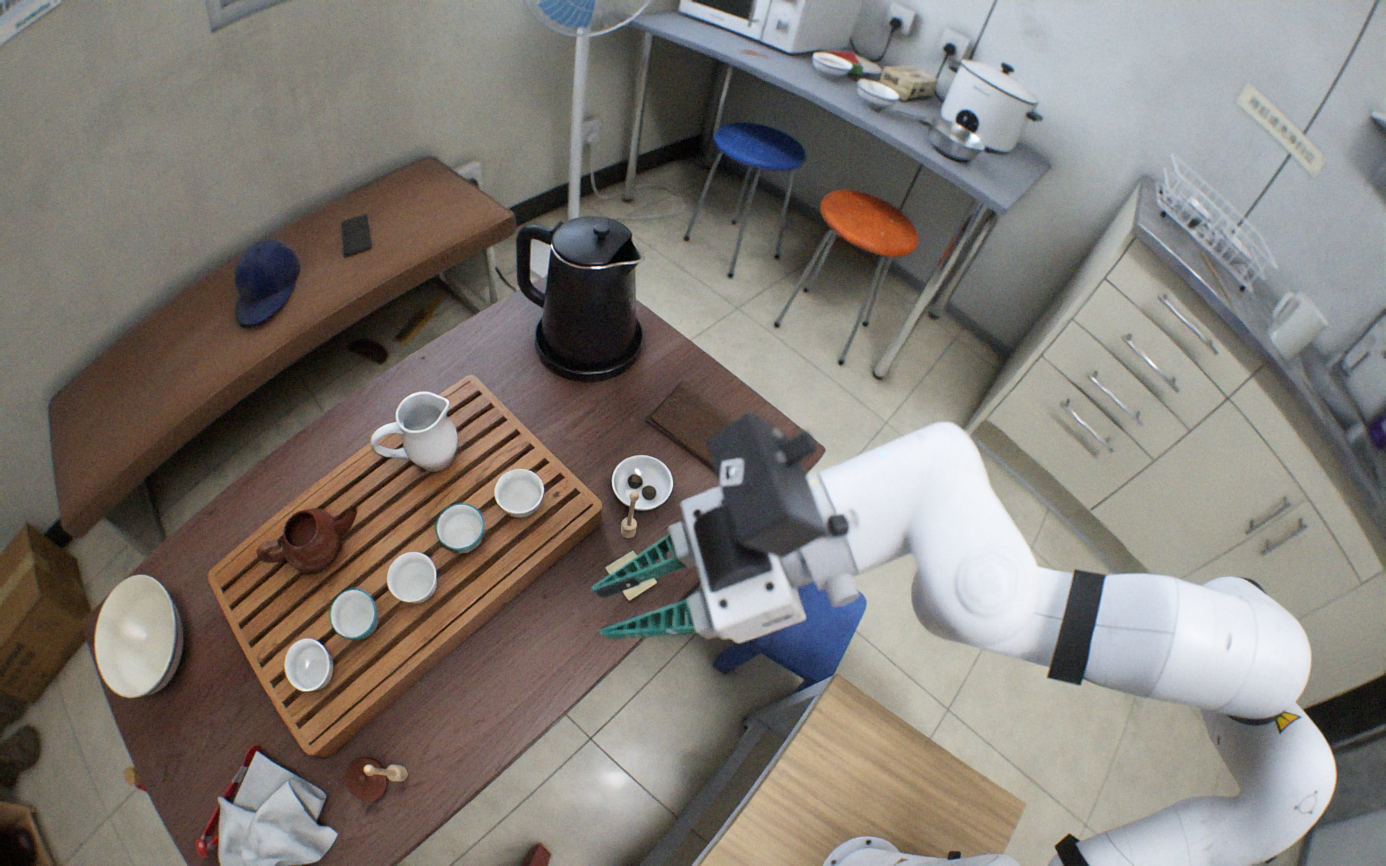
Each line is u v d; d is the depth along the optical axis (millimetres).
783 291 1889
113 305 809
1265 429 884
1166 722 1241
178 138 729
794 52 1375
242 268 910
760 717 1000
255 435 1264
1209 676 240
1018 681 1270
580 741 1058
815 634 1053
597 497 788
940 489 325
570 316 797
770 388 1641
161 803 414
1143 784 1126
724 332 1731
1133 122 1109
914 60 1470
